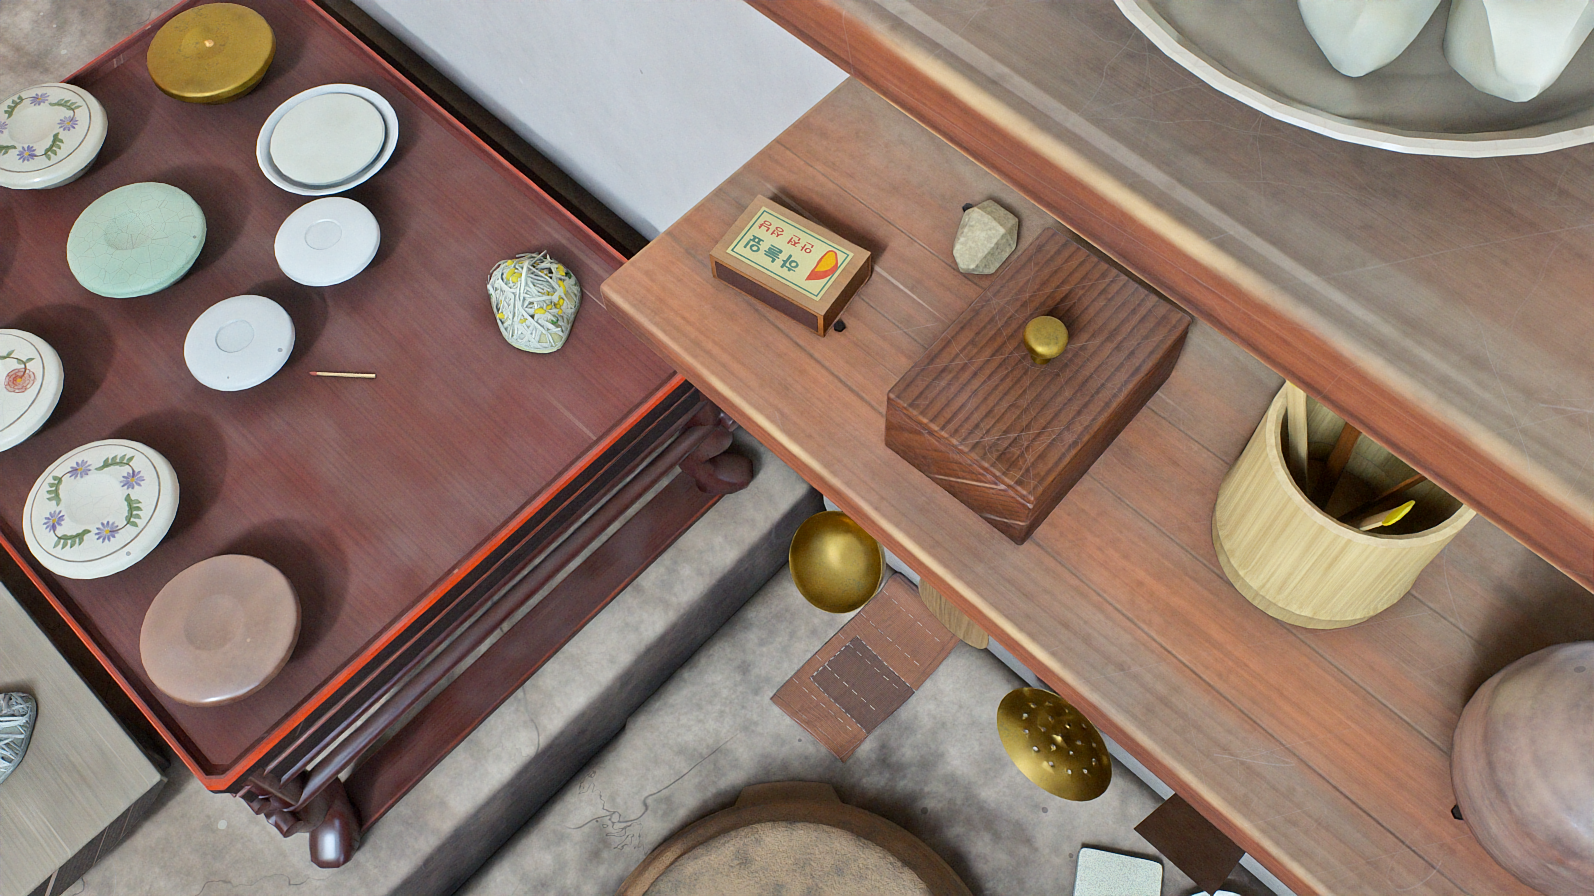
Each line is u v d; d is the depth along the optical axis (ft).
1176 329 1.839
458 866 3.781
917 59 1.069
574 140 3.645
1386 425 0.956
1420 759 1.716
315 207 3.437
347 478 3.211
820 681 4.016
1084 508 1.888
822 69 2.482
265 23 3.704
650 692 4.060
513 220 3.538
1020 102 1.040
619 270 2.096
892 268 2.079
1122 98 1.039
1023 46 1.066
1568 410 0.906
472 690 3.736
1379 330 0.939
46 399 3.183
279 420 3.289
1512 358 0.925
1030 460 1.756
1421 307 0.946
